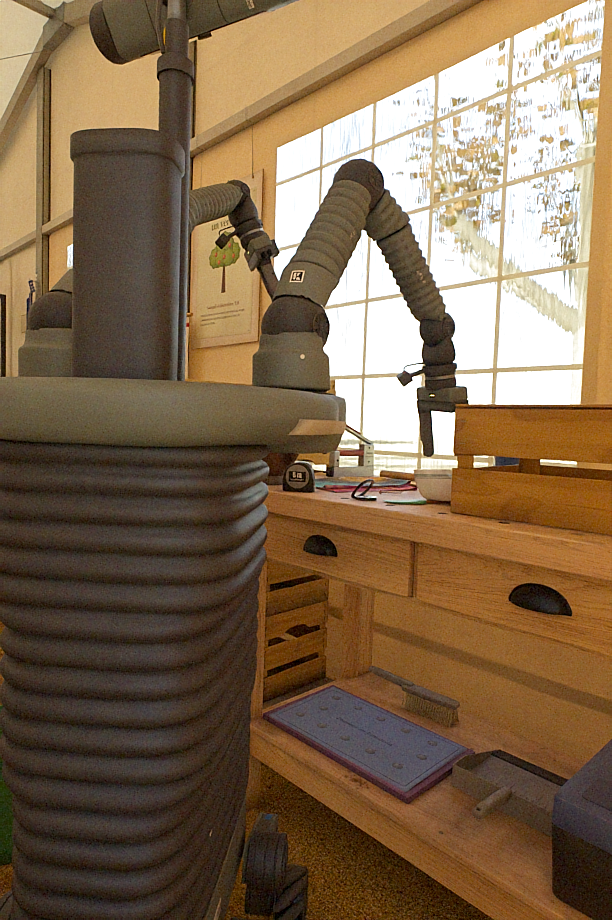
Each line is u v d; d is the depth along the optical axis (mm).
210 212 1281
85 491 685
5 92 4311
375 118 2025
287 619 1891
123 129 711
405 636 1961
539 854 1079
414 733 1461
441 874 1112
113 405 637
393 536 1096
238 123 2472
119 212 721
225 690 778
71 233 3823
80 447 680
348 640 1847
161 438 649
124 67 3287
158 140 715
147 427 641
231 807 947
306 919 1215
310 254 942
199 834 782
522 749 1432
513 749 1431
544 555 891
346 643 1853
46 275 4095
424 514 1062
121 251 723
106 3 978
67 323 949
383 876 1338
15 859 731
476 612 1037
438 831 1131
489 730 1518
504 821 1167
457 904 1266
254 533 872
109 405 637
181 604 686
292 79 2309
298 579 2123
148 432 644
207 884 829
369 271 2053
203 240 2729
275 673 2048
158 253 729
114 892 695
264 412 693
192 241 2821
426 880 1330
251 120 2436
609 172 1483
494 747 1437
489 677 1747
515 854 1077
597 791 974
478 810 1114
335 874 1339
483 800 1141
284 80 2343
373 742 1413
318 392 907
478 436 1047
